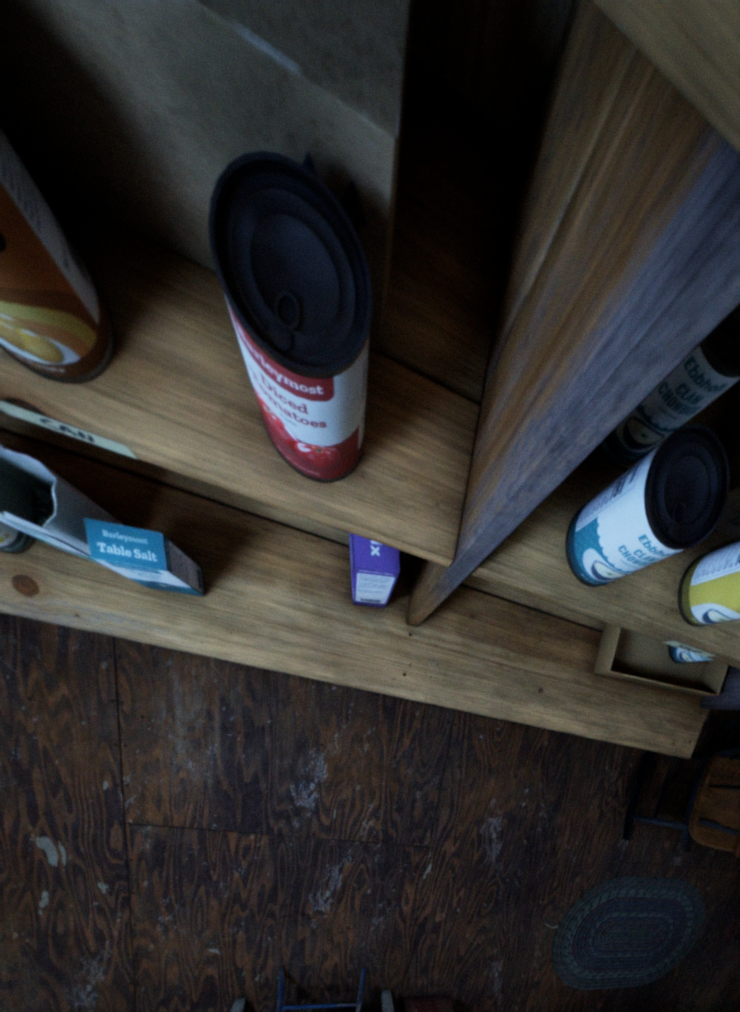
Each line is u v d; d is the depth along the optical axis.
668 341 0.126
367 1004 1.969
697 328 0.120
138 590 0.528
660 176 0.122
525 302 0.234
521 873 1.981
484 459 0.285
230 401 0.267
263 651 0.595
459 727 1.622
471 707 0.723
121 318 0.241
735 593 0.362
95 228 0.226
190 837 1.453
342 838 1.633
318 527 0.564
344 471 0.292
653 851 2.213
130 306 0.240
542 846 1.963
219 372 0.261
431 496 0.320
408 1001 2.002
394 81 0.167
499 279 0.288
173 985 1.629
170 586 0.508
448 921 1.945
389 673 0.660
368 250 0.216
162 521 0.512
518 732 1.710
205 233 0.223
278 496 0.292
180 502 0.511
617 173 0.148
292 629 0.597
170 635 0.555
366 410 0.290
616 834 2.085
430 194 0.262
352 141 0.175
